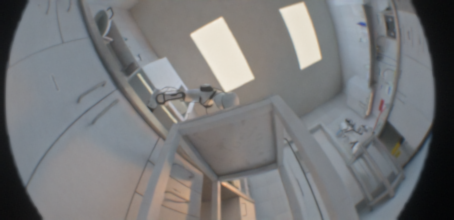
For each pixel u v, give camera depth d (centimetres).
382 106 87.7
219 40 180.3
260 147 50.7
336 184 10.2
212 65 198.9
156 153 43.7
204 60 198.2
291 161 195.2
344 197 7.5
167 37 178.2
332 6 123.0
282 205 126.3
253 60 197.9
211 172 56.2
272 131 46.3
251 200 98.8
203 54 190.4
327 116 204.4
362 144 71.0
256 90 223.2
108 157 24.3
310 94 226.8
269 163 57.5
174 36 178.1
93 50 29.7
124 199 20.7
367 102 114.4
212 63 197.4
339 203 7.3
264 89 222.2
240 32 177.0
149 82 105.6
